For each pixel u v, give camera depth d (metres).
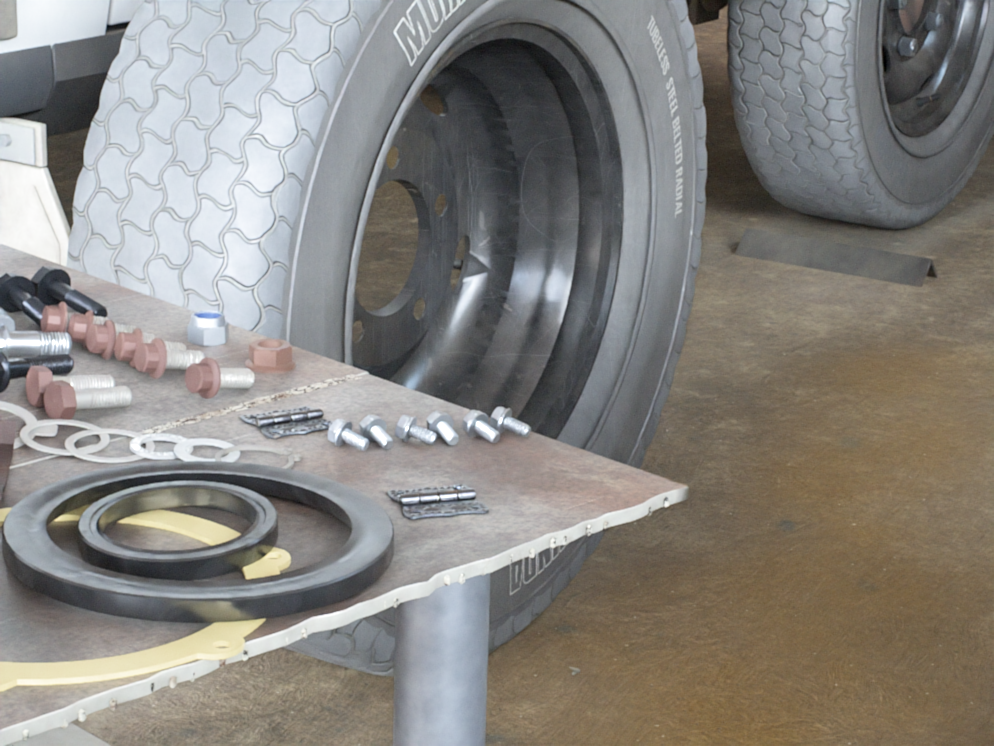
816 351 3.073
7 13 1.956
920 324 3.208
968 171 3.823
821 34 3.345
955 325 3.208
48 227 2.007
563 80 2.107
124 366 1.142
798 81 3.395
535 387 2.200
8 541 0.888
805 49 3.367
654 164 2.191
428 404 1.101
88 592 0.851
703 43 5.327
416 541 0.937
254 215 1.714
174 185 1.749
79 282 1.282
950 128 3.748
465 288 2.231
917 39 3.696
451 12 1.856
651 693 2.073
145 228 1.761
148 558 0.887
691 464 2.644
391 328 2.113
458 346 2.219
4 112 2.001
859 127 3.433
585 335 2.208
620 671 2.115
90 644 0.834
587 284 2.210
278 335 1.747
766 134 3.489
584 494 0.993
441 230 2.152
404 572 0.906
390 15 1.787
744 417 2.807
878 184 3.531
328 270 1.778
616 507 0.980
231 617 0.849
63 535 0.932
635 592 2.289
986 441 2.750
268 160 1.715
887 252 3.441
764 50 3.406
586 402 2.205
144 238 1.762
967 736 2.011
